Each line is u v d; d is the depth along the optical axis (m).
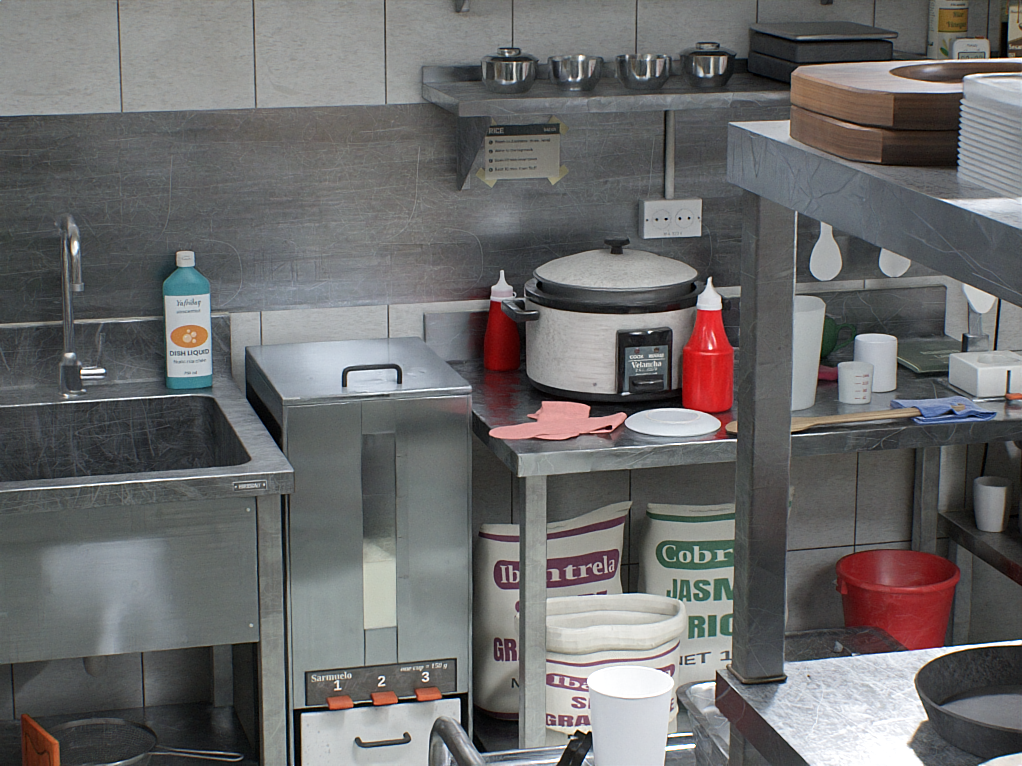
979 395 4.362
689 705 2.528
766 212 1.581
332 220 4.535
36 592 3.851
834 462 4.936
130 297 4.466
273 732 4.014
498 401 4.349
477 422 4.251
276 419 4.176
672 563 4.599
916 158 1.399
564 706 4.204
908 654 1.717
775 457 1.624
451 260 4.616
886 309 4.872
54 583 3.856
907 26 4.757
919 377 4.538
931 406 4.229
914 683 1.582
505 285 4.562
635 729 2.422
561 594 4.503
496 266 4.643
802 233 4.799
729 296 4.784
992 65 1.555
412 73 4.512
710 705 2.596
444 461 4.208
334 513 4.176
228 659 4.616
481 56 4.540
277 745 4.021
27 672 4.580
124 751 4.411
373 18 4.468
